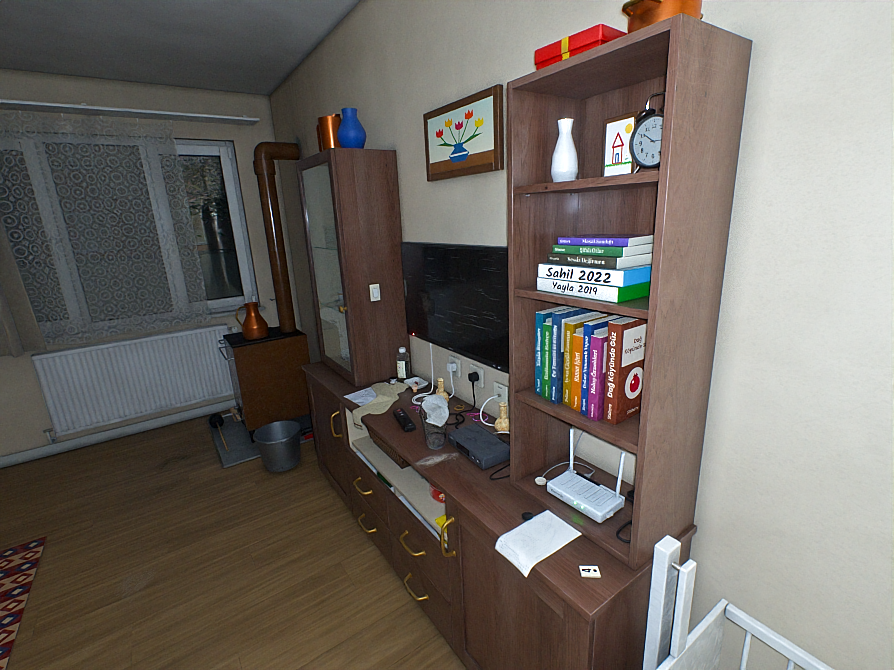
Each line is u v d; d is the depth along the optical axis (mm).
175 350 3364
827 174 787
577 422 1058
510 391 1243
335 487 2440
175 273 3396
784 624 992
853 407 818
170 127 3058
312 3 2042
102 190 2939
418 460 1483
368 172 1966
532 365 1256
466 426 1606
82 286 2982
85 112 2786
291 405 3266
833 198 786
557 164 1067
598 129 1138
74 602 1888
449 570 1430
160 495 2611
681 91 741
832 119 767
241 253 3635
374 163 1973
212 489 2646
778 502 955
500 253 1405
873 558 835
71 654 1656
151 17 2102
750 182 887
